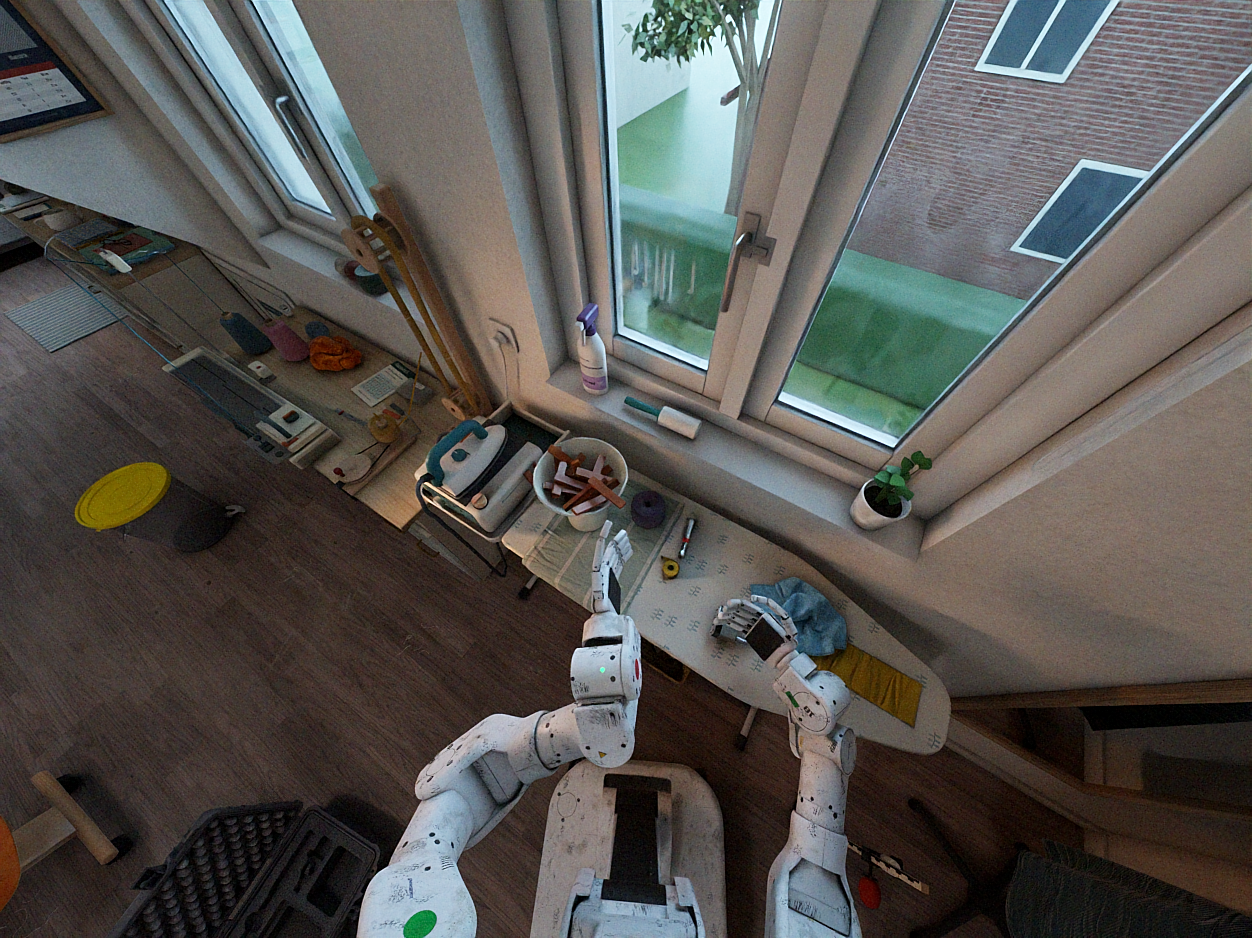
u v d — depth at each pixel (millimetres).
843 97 465
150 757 1515
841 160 532
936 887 1334
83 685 1643
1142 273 463
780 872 641
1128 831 1269
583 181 755
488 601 1832
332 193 1210
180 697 1621
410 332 1411
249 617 1790
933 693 855
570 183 748
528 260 852
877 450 848
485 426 1126
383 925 395
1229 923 739
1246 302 418
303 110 1034
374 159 849
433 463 918
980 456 699
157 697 1621
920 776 1493
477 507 983
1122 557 606
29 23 1056
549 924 1025
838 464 897
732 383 885
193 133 1260
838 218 581
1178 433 460
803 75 492
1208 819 988
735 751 1532
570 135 698
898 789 1472
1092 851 1361
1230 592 559
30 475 2187
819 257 633
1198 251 410
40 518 2048
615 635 624
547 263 905
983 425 659
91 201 1260
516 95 665
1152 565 591
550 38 587
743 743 1516
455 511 1124
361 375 1583
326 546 1973
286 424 1312
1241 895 1036
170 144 1333
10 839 1161
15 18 1040
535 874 1346
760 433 955
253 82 1006
